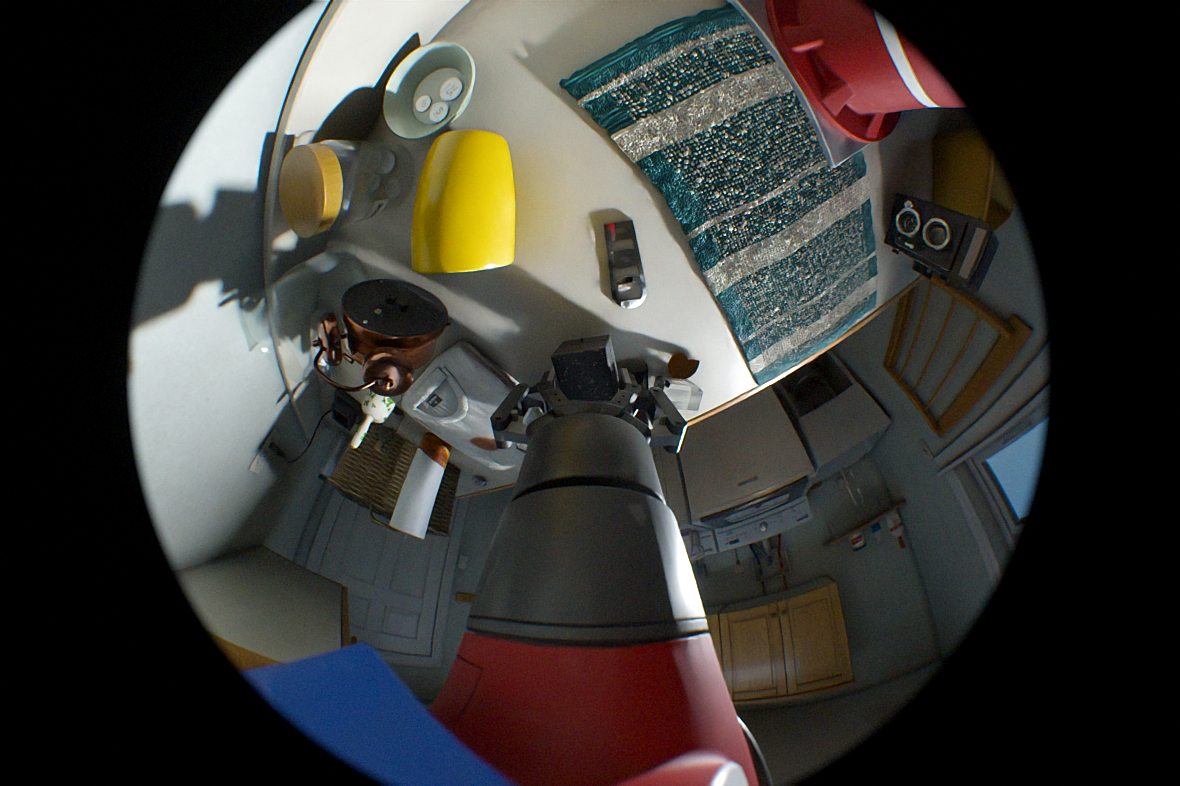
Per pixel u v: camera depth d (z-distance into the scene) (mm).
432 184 104
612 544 55
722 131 119
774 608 658
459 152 98
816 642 351
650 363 312
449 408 340
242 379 105
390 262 206
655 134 131
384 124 97
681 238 202
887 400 644
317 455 580
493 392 312
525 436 154
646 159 148
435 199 109
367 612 577
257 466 161
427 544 1218
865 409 762
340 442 507
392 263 208
